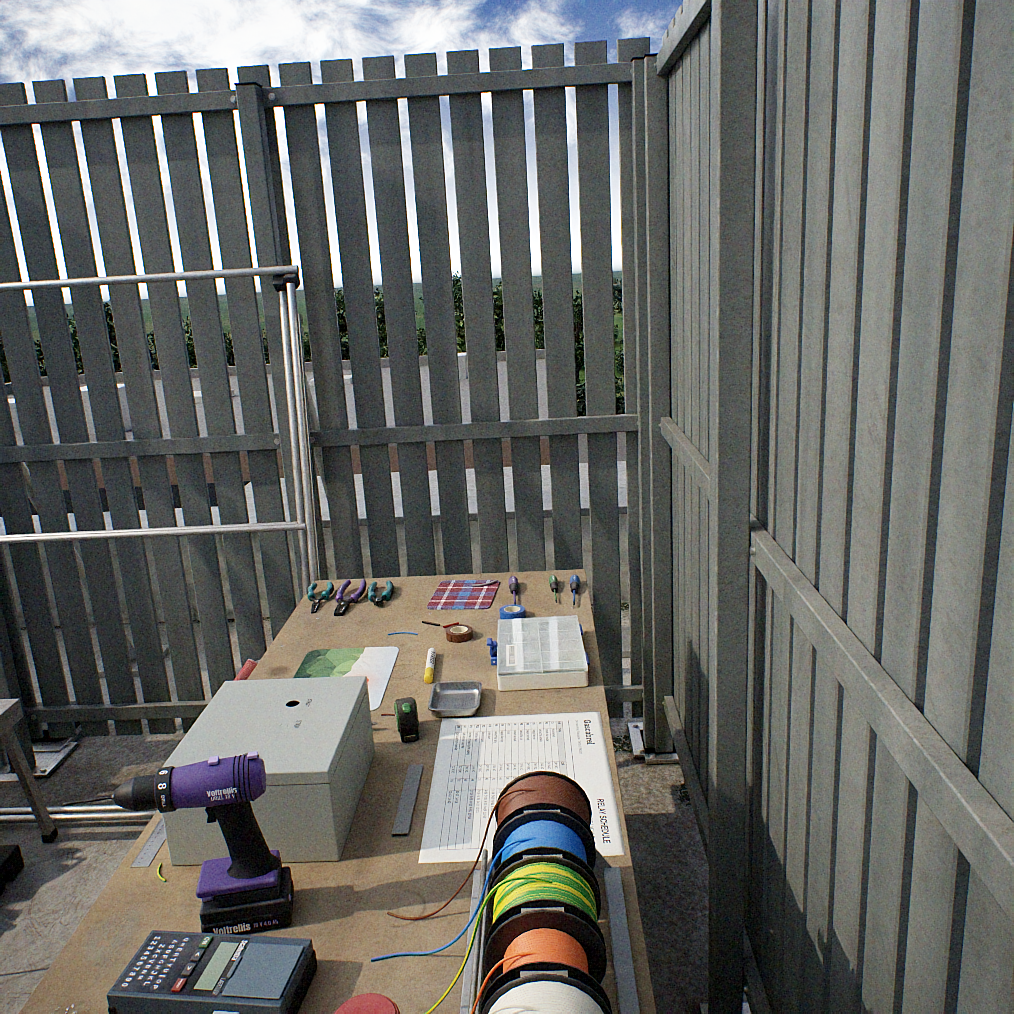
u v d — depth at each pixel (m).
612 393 2.765
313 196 2.641
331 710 1.433
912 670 0.961
